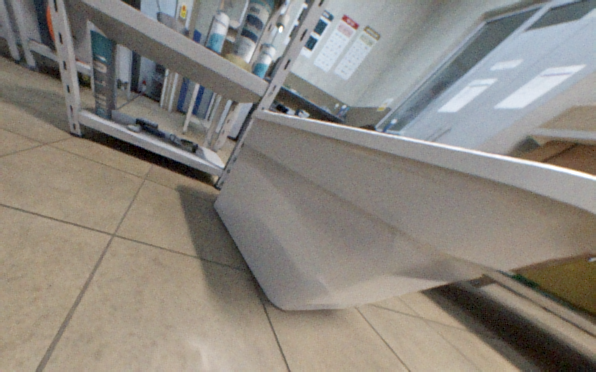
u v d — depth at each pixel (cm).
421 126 215.9
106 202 35.2
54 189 32.5
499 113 165.0
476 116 177.5
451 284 85.9
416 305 50.9
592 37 134.0
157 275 25.6
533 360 50.5
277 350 23.2
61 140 51.6
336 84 330.5
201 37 433.4
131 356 16.9
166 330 20.0
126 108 160.9
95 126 54.9
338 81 327.2
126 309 20.2
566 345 75.3
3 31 119.2
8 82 80.7
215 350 20.3
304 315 30.3
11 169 32.5
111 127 54.8
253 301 28.6
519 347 54.4
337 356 26.0
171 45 40.7
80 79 218.9
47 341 15.6
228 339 21.9
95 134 67.2
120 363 16.2
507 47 170.0
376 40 287.0
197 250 33.7
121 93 286.5
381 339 32.9
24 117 54.6
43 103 74.6
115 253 26.0
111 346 17.0
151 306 21.6
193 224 40.9
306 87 336.8
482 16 217.1
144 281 24.0
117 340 17.6
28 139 44.2
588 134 43.6
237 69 42.9
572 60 139.0
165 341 19.1
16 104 61.3
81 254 23.8
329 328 30.1
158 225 35.5
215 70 43.3
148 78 527.0
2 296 17.0
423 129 213.5
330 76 323.0
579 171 45.3
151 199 43.0
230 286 29.3
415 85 267.6
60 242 24.0
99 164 47.8
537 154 50.7
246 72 43.2
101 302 19.8
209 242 37.4
